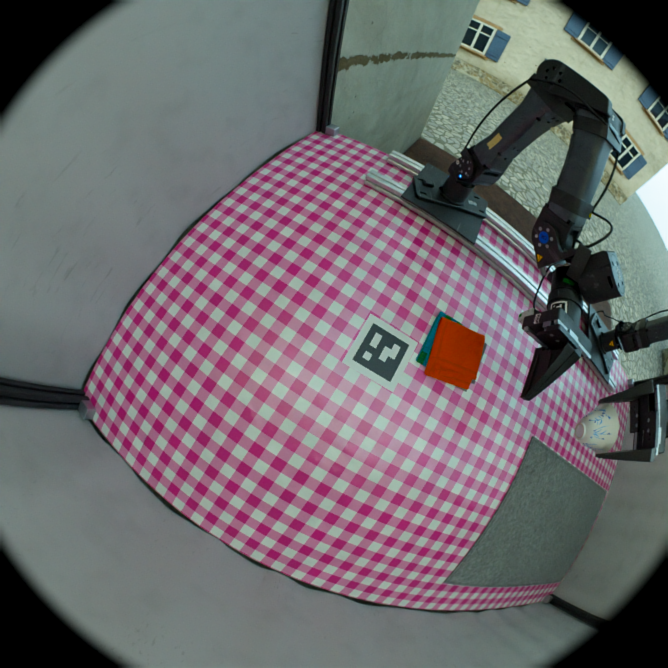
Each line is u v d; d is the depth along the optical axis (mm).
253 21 145
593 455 391
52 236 151
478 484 354
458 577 289
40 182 91
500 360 422
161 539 204
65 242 177
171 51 111
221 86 231
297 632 150
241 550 283
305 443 349
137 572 118
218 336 375
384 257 446
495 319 444
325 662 99
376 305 419
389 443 362
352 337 400
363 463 350
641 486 224
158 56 104
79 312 253
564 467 372
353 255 440
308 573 283
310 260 427
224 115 289
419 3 263
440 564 303
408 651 132
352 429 363
